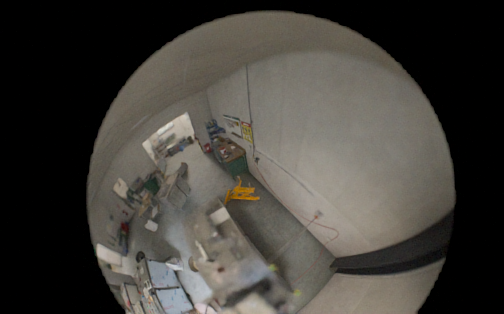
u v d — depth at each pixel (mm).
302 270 1911
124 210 1583
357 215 1055
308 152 1217
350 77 274
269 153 1919
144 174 2275
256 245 2236
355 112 489
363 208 935
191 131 5026
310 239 2298
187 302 1056
